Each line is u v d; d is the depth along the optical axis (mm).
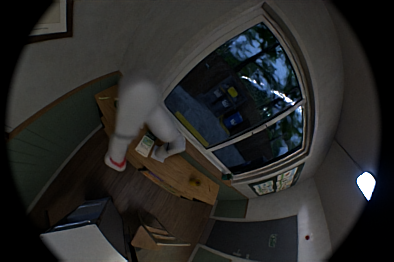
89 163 526
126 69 508
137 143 622
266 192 896
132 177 984
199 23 213
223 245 485
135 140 619
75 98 202
